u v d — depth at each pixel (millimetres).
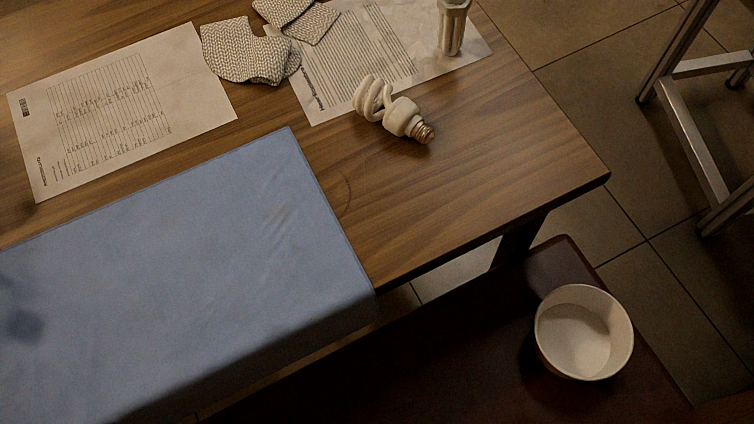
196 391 697
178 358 688
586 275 994
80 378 683
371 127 818
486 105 827
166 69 876
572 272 997
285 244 746
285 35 895
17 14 936
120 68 880
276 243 747
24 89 870
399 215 758
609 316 926
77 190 793
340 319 728
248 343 690
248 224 760
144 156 811
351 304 712
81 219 772
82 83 870
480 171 782
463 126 813
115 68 880
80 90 865
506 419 900
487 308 976
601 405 903
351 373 939
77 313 717
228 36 895
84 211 778
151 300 720
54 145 825
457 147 799
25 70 886
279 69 845
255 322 703
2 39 914
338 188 779
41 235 764
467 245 740
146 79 869
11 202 788
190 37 901
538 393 915
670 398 904
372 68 862
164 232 760
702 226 1461
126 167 805
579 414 899
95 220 771
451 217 754
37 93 865
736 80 1636
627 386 914
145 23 917
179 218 768
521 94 833
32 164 812
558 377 924
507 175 778
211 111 840
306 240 747
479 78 847
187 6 930
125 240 756
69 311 718
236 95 851
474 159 790
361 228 752
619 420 893
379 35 888
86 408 667
